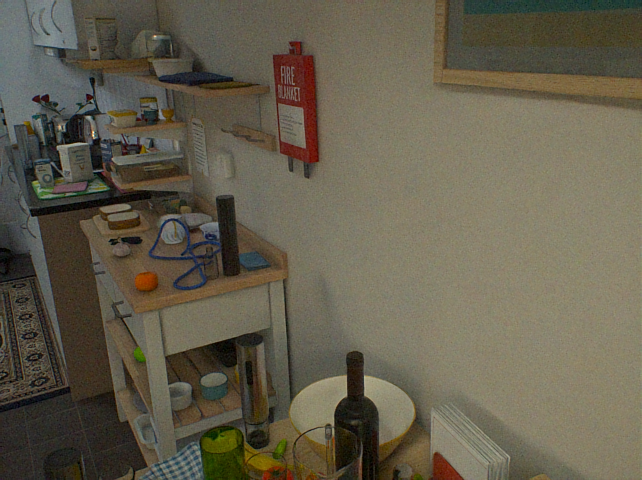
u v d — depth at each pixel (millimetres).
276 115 1700
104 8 2424
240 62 1853
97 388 2834
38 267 3408
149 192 2696
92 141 3593
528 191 947
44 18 3160
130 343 2301
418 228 1215
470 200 1066
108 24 2269
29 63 3885
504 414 1096
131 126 2393
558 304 937
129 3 2461
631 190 795
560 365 958
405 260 1276
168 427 1798
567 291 917
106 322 2476
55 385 2924
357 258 1452
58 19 2738
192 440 1983
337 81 1381
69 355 2730
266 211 1897
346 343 1587
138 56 2379
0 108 3963
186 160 2565
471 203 1065
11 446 2523
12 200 4612
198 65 2198
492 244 1039
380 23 1199
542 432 1021
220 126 2118
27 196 2691
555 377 972
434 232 1172
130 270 1866
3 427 2647
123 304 1943
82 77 4046
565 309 927
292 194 1706
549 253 934
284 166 1717
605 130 812
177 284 1748
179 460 1201
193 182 2536
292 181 1690
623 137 791
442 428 1087
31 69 3899
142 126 2387
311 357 1804
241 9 1772
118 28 2466
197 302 1746
